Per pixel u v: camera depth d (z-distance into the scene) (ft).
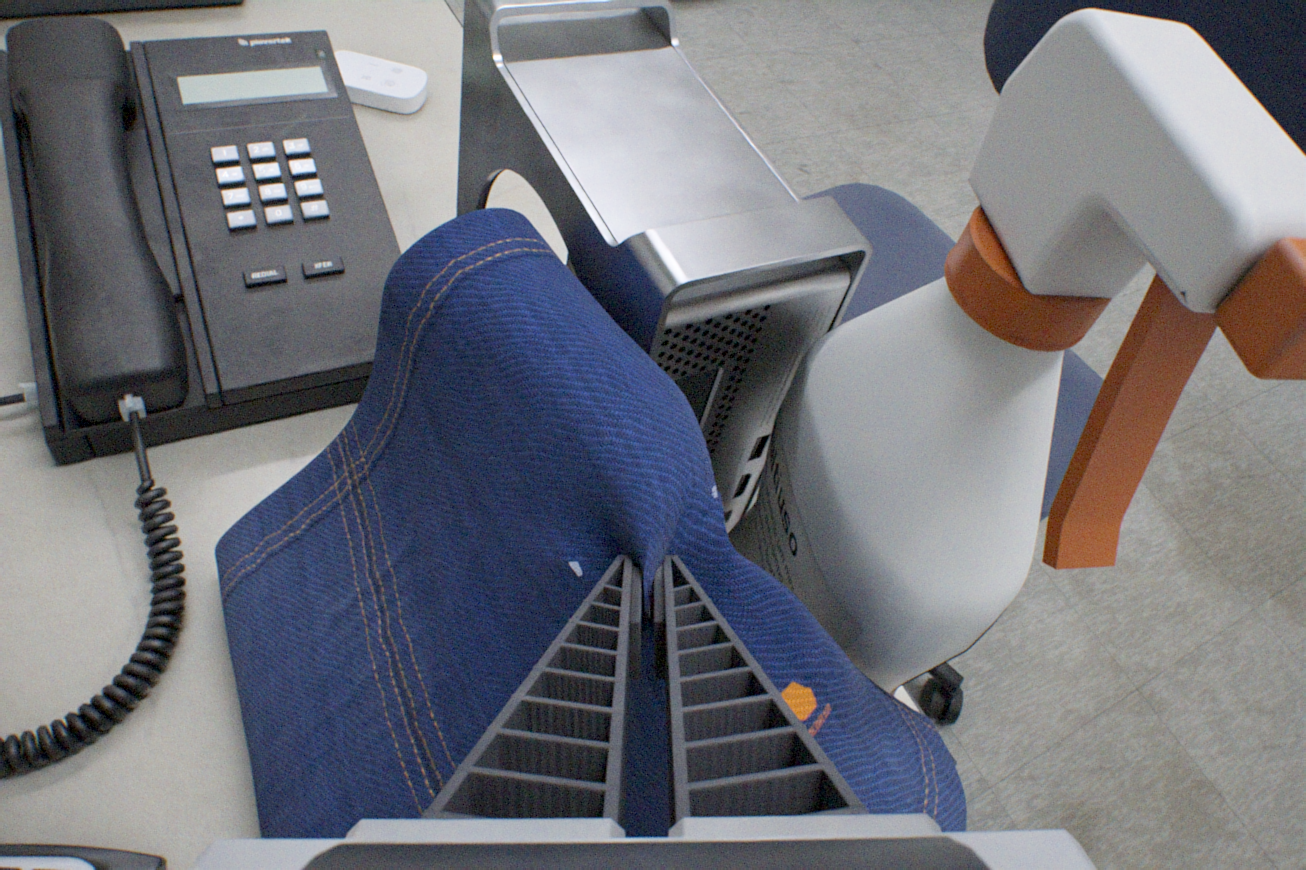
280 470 1.240
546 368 0.718
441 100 1.803
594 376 0.706
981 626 0.759
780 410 0.894
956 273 0.644
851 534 0.742
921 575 0.712
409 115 1.754
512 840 0.254
